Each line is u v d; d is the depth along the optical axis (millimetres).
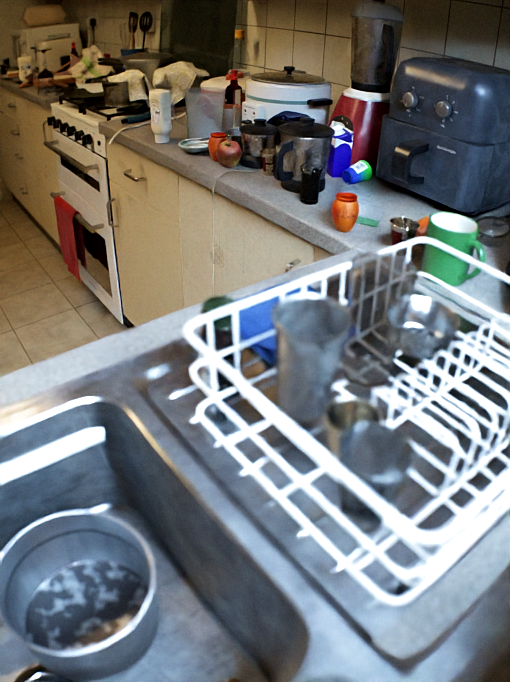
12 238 2991
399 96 1043
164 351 661
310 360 492
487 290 827
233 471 520
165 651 513
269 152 1221
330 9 1484
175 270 1578
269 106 1383
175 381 627
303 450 515
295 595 405
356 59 1180
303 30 1603
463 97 928
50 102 2051
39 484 591
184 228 1447
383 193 1163
